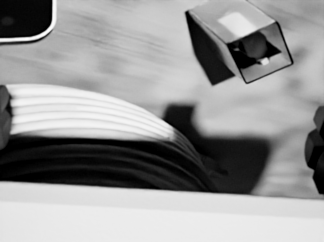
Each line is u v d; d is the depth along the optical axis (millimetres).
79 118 212
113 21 232
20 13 194
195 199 69
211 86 278
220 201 69
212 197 70
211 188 254
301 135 331
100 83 253
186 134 297
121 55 246
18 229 61
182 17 242
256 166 338
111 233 61
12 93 220
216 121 297
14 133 200
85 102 226
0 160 195
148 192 70
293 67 288
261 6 252
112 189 70
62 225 62
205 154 314
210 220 65
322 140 118
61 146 202
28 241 59
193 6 240
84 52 238
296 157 346
